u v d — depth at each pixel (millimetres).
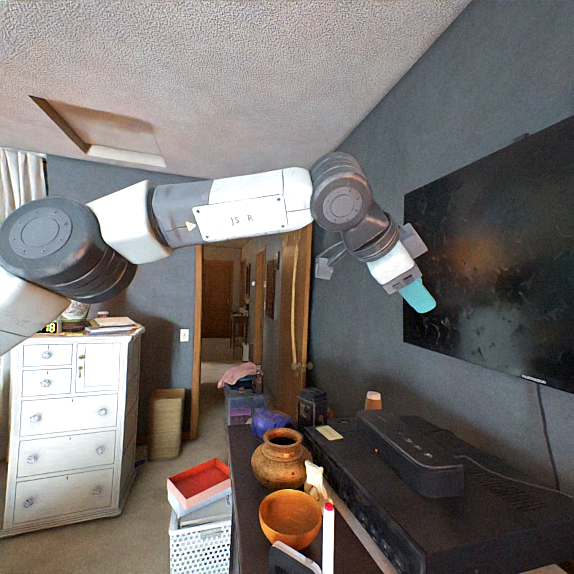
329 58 1434
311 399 1037
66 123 2355
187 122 2014
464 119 1169
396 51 1397
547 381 791
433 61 1348
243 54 1431
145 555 1901
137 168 2881
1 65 1674
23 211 375
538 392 843
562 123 749
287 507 693
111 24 1343
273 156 2430
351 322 1941
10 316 370
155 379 3026
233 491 783
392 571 598
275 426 948
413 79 1463
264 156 2438
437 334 1113
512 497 702
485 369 1042
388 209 1587
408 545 559
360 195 367
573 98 856
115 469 2169
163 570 1812
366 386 1754
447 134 1240
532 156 805
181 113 1919
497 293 893
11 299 360
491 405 1025
